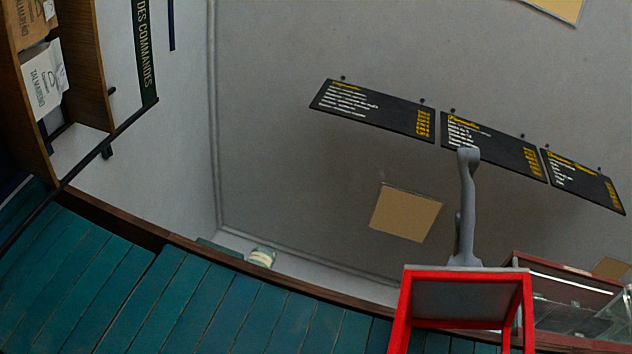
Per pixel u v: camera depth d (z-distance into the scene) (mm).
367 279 3865
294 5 2298
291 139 3062
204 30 2523
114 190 2072
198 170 3228
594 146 2095
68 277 1066
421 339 1059
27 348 824
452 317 995
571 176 2005
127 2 1618
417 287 949
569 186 1913
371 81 2495
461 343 1048
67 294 1021
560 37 1763
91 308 1001
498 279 799
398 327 778
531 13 1760
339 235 3638
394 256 3584
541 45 1860
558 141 2214
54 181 1145
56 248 1143
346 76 2534
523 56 1963
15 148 1126
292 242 3957
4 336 822
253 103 2947
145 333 972
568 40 1747
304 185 3352
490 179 2649
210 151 3363
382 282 3827
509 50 1980
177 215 3056
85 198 1314
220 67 2814
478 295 894
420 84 2380
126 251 1197
